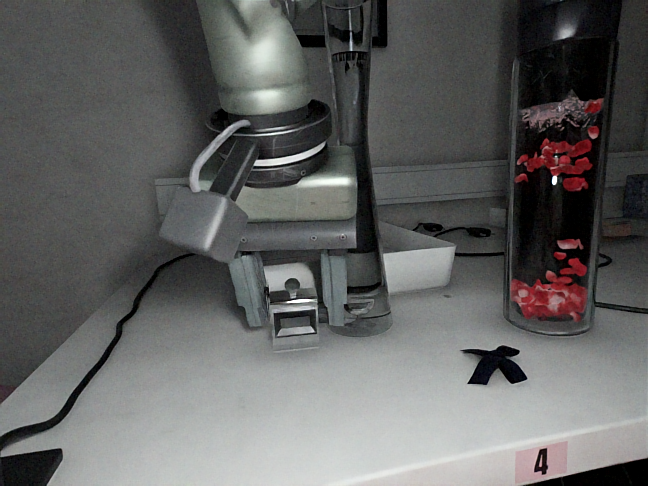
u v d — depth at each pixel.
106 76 0.714
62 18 0.686
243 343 0.328
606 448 0.210
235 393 0.254
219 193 0.168
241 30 0.173
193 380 0.273
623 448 0.213
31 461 0.193
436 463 0.188
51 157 0.716
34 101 0.697
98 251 0.760
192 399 0.250
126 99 0.727
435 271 0.431
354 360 0.288
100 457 0.204
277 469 0.188
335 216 0.226
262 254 0.617
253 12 0.165
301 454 0.196
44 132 0.708
